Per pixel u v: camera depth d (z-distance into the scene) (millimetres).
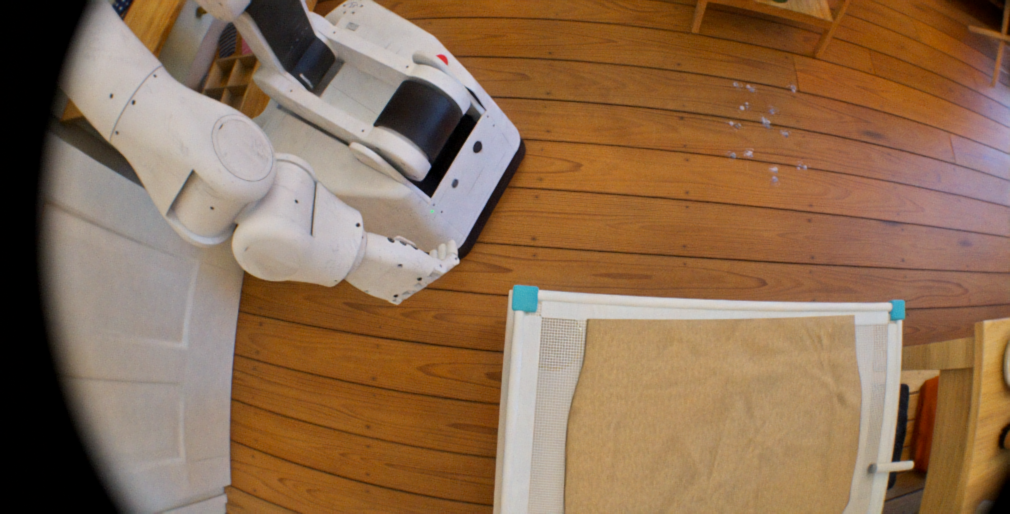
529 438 622
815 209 1332
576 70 1444
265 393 1187
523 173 1357
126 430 670
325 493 1116
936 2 1634
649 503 588
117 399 659
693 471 599
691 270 1287
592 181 1351
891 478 890
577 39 1475
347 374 1211
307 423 1170
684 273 1285
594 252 1300
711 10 1519
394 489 1132
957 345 573
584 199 1338
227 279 1181
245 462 1124
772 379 631
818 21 1325
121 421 658
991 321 492
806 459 596
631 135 1387
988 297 1244
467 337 1243
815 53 1474
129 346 731
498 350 1235
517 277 1283
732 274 1284
